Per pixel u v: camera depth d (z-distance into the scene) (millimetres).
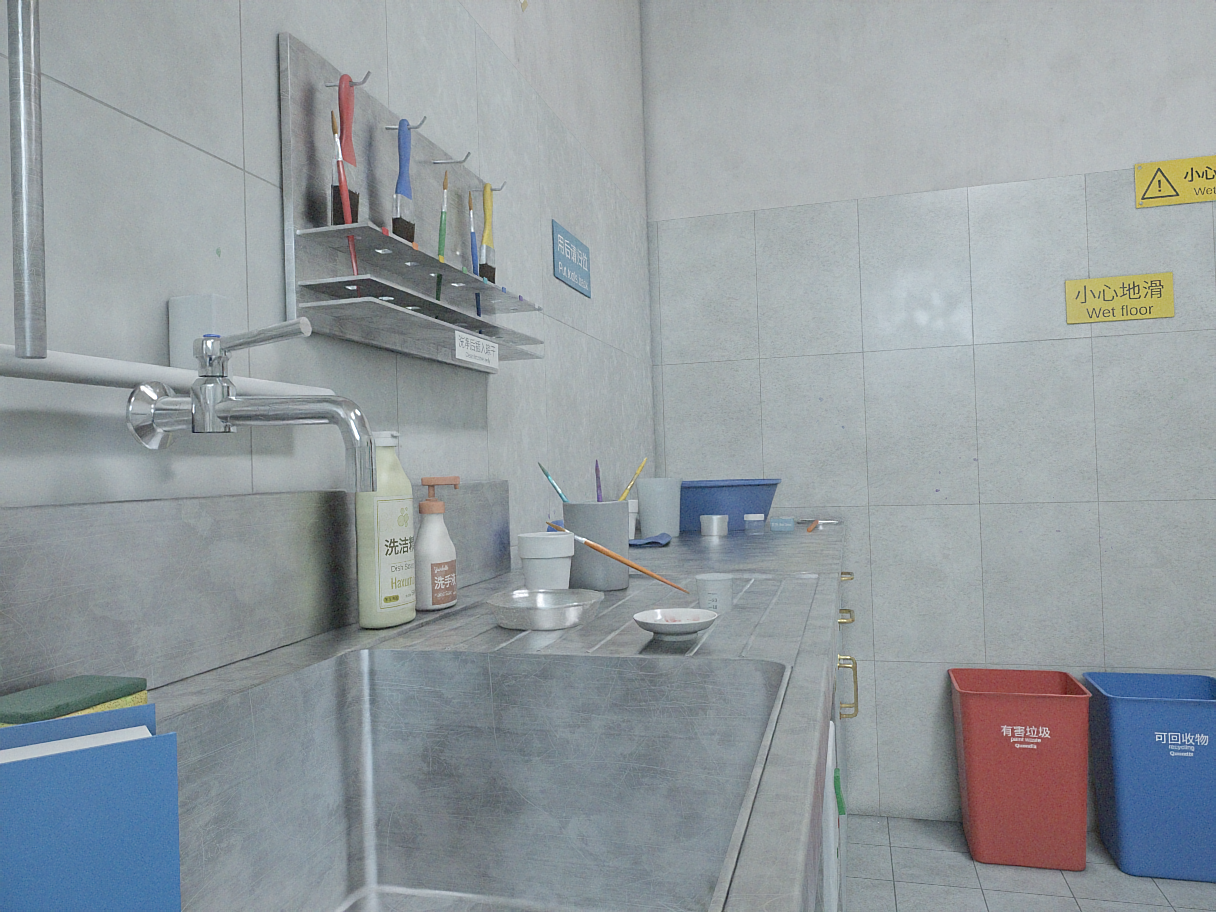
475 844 838
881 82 2539
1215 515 2304
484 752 839
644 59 2733
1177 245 2331
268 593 881
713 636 914
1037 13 2427
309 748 799
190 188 818
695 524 2297
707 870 776
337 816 833
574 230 1981
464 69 1428
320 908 797
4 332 632
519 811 827
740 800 771
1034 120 2428
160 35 788
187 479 801
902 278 2521
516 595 1087
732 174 2656
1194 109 2322
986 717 2197
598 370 2131
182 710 664
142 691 629
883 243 2535
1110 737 2144
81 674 666
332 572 990
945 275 2489
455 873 842
